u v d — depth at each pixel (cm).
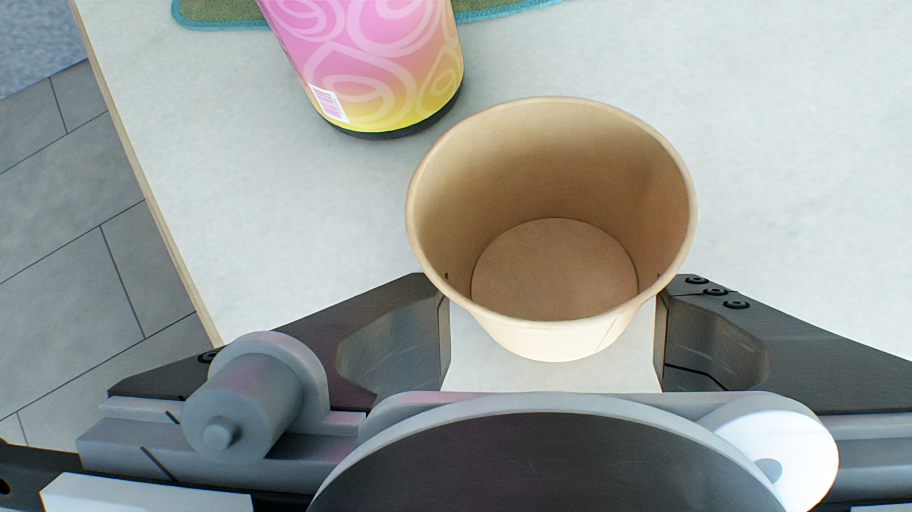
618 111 16.1
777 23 24.3
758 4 24.8
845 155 21.6
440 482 5.5
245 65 26.4
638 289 20.0
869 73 22.9
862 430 8.7
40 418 116.4
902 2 24.2
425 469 5.8
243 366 8.9
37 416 116.6
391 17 18.4
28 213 137.3
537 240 20.9
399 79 20.7
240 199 23.6
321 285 21.8
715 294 14.9
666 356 15.2
